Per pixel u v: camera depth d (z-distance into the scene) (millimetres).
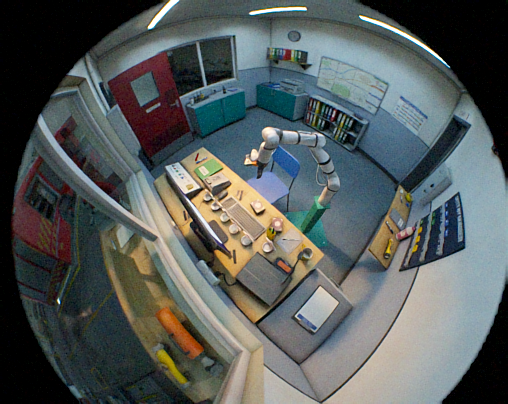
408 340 311
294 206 2111
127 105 1164
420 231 743
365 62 997
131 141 930
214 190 1255
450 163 542
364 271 1320
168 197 1316
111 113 563
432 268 452
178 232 1115
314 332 905
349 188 2255
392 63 629
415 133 1320
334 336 849
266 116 3098
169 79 1328
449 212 456
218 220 1217
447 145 776
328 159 877
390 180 2395
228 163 2439
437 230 538
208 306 784
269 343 812
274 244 1141
